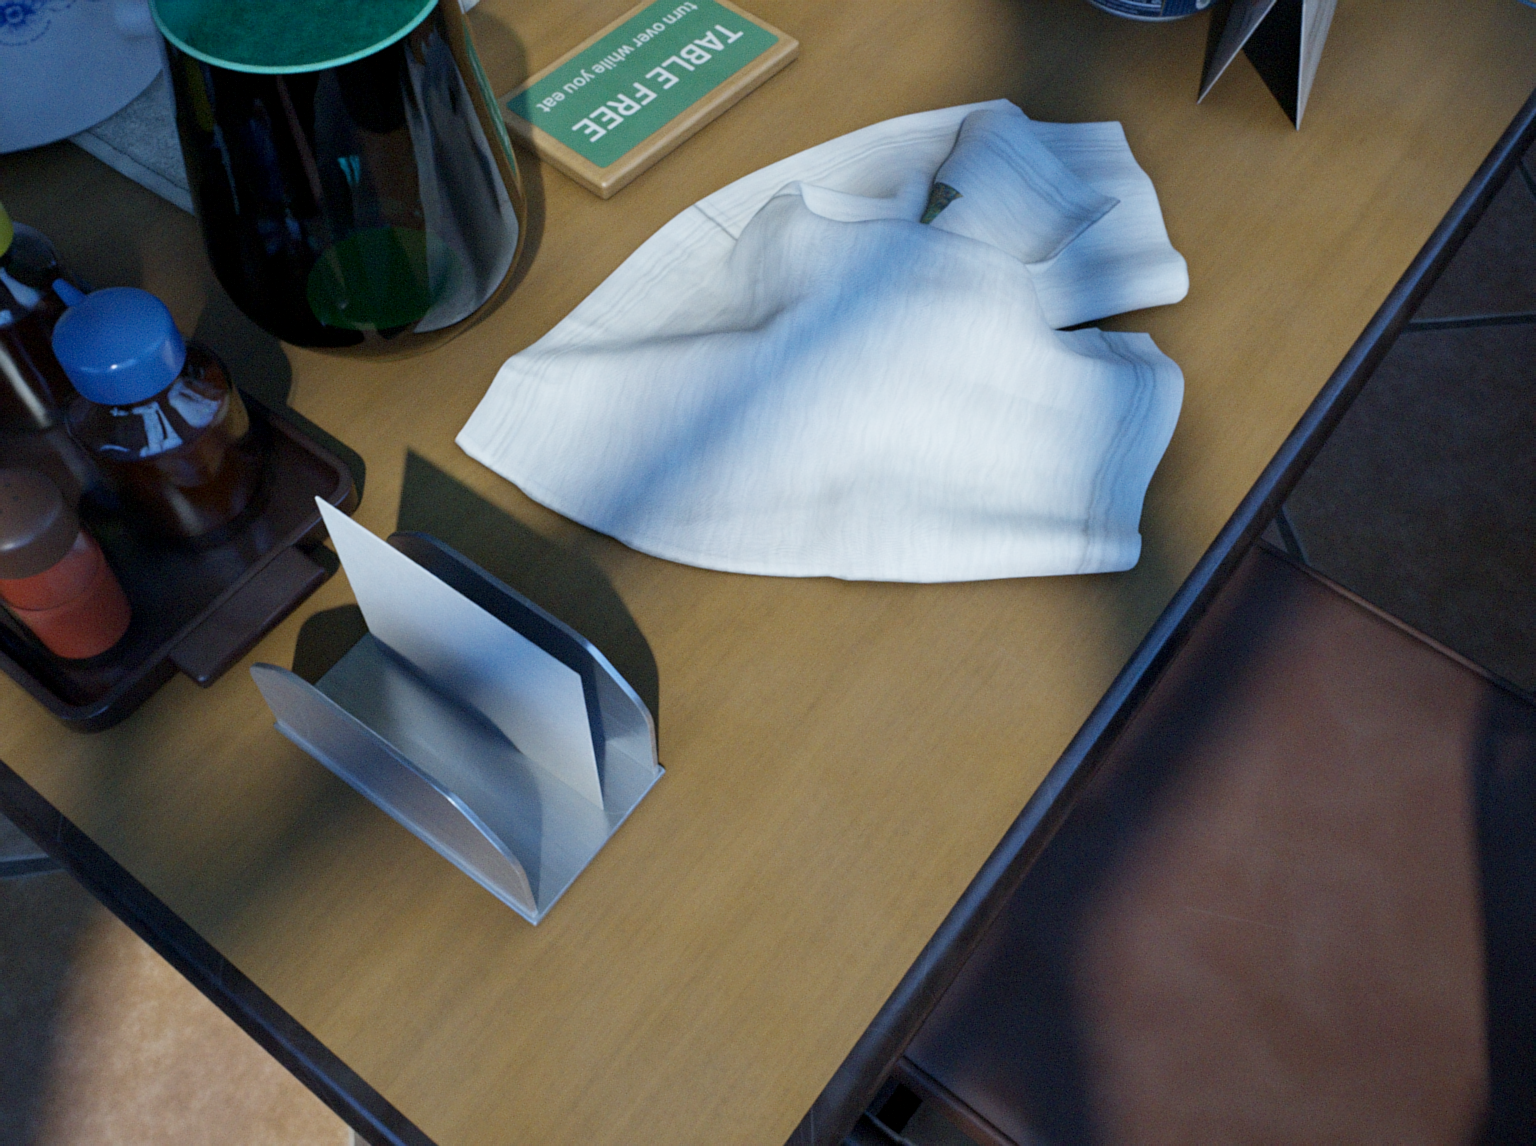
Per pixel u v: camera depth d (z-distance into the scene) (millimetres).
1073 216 617
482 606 477
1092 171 639
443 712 501
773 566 534
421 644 476
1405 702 795
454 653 461
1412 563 1408
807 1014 449
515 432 566
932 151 654
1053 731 503
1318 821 755
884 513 534
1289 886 737
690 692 510
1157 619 528
